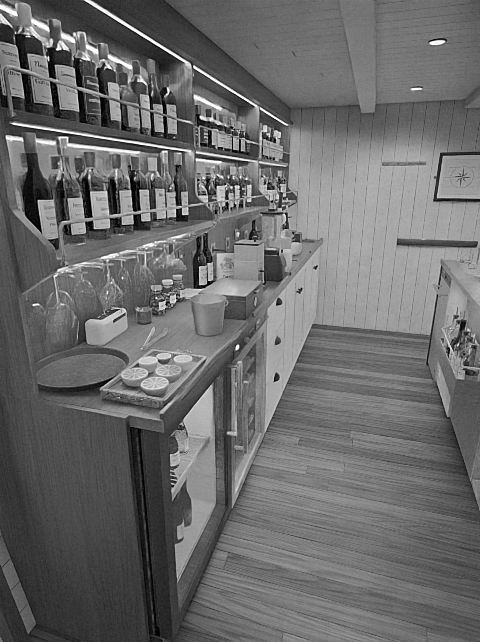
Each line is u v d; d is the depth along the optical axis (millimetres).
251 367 2259
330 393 3075
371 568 1688
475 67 2552
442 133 3683
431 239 3953
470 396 1935
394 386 3178
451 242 3906
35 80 1100
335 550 1770
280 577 1651
